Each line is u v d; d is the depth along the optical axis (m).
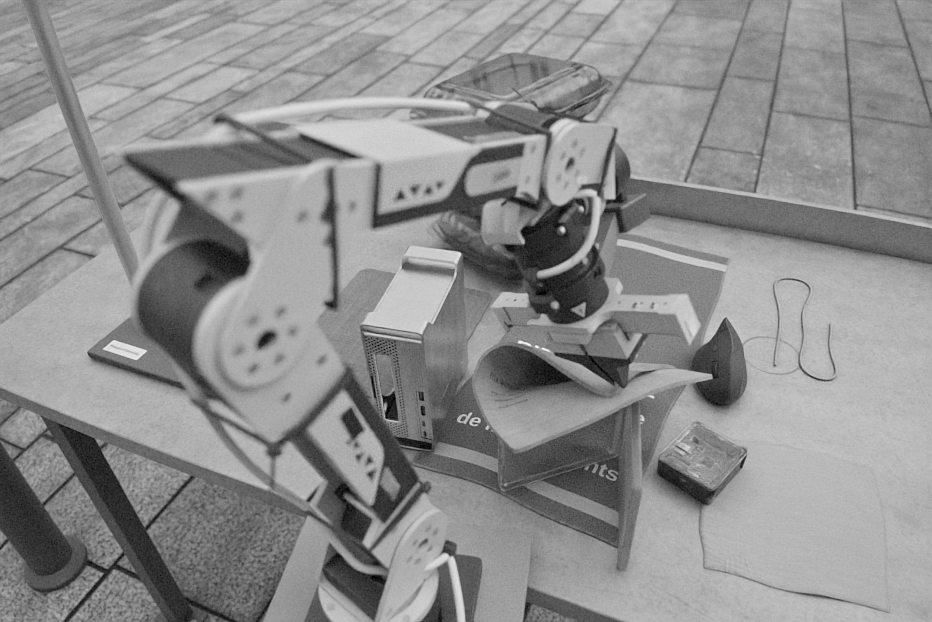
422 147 0.351
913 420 0.784
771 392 0.828
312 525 0.677
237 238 0.347
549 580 0.646
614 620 0.617
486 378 0.665
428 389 0.701
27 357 0.923
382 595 0.492
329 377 0.353
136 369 0.883
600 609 0.622
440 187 0.356
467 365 0.864
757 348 0.891
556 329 0.557
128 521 1.208
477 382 0.653
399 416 0.743
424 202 0.349
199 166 0.277
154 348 0.911
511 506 0.711
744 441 0.770
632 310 0.521
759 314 0.945
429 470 0.751
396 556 0.481
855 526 0.677
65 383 0.880
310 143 0.339
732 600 0.624
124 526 1.201
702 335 0.912
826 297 0.970
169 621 1.423
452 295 0.741
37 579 1.486
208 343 0.284
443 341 0.731
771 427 0.785
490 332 0.933
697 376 0.636
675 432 0.783
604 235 0.570
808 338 0.903
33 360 0.918
